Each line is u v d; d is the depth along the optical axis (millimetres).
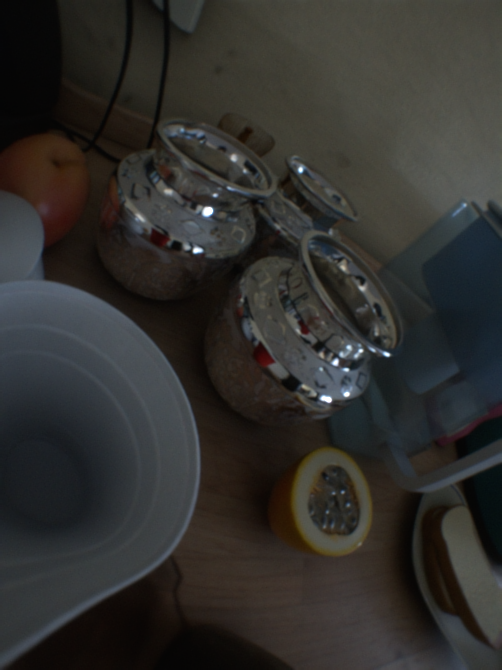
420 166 372
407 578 224
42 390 106
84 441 125
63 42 262
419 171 378
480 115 298
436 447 384
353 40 256
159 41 261
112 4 242
